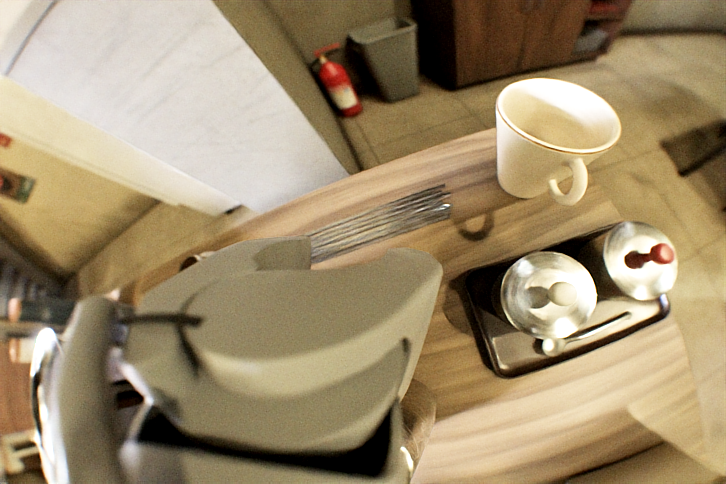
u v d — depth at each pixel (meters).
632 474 0.098
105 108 0.225
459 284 0.226
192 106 0.298
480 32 0.762
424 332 0.087
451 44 0.845
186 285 0.055
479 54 0.886
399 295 0.062
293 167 0.539
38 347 0.085
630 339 0.161
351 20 0.862
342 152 0.710
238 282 0.061
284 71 0.397
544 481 0.139
